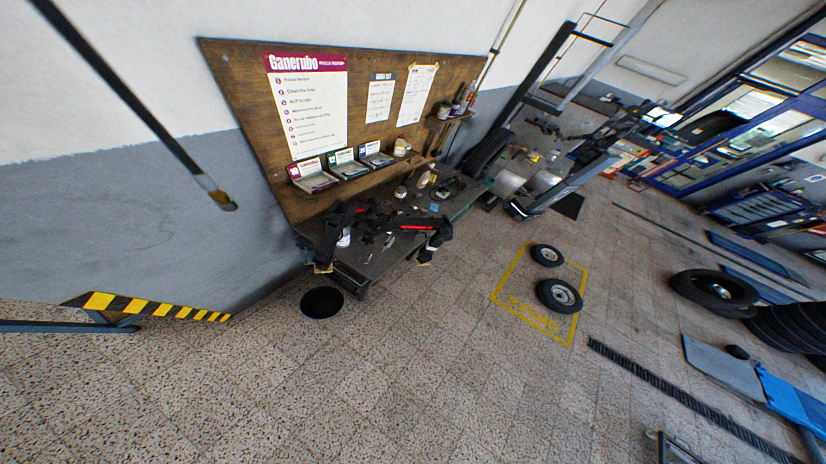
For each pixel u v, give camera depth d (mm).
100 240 560
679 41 3528
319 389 1346
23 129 357
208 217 737
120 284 697
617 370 1900
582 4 1619
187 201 644
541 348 1866
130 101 214
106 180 479
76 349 1211
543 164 2764
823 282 4003
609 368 1895
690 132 4033
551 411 1571
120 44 360
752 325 2630
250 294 1408
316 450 1179
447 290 2016
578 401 1659
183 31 396
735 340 2485
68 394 1103
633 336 2180
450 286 2052
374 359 1520
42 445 991
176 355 1292
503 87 1780
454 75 1088
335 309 1669
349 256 1071
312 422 1245
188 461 1057
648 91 4079
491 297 2080
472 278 2173
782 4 2916
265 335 1460
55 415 1052
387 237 1206
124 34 356
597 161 2049
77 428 1043
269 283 1484
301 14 498
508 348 1797
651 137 4190
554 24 1537
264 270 1295
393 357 1556
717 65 3501
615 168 4588
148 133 469
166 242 698
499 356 1737
